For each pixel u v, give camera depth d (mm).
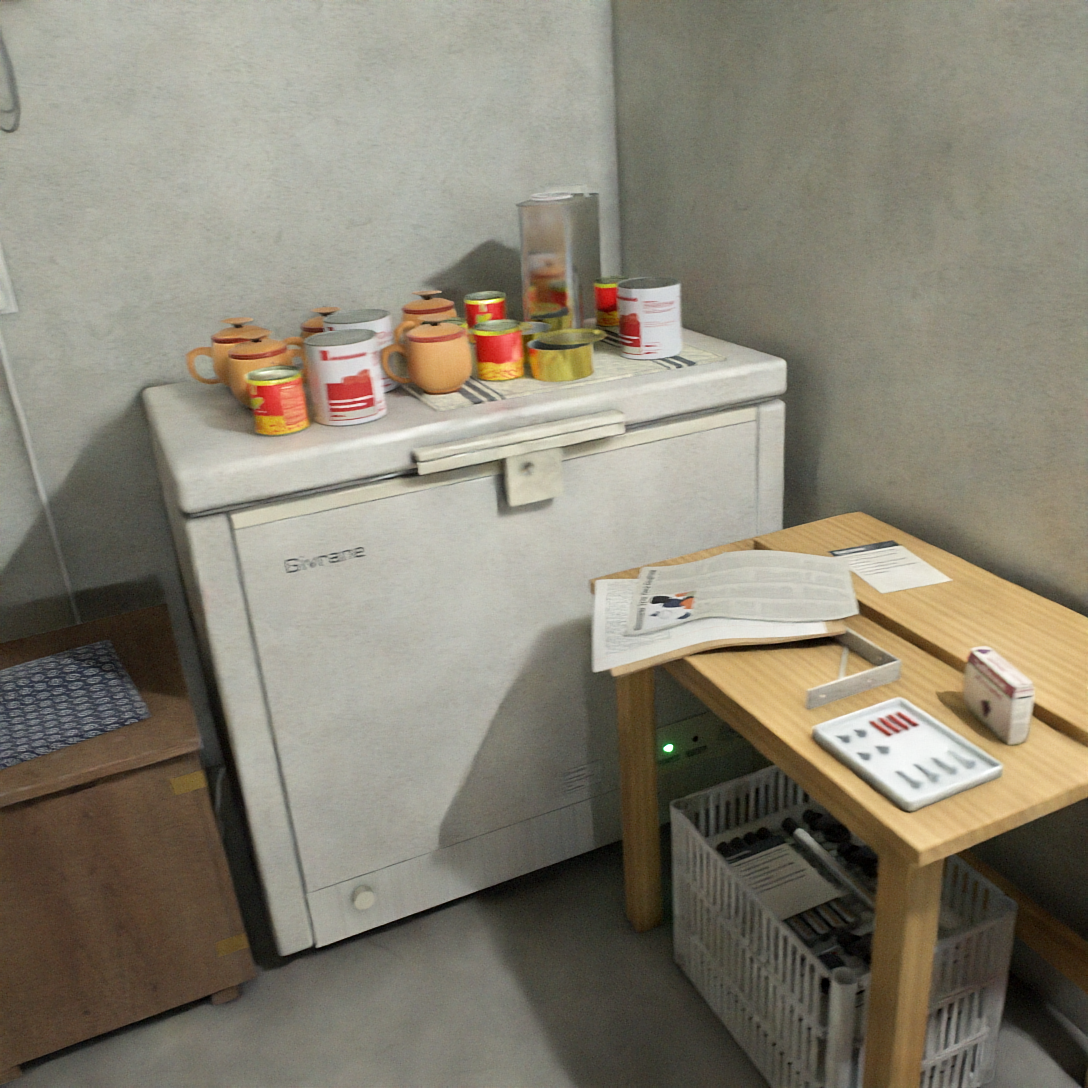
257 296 1963
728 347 1764
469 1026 1571
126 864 1477
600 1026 1555
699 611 1353
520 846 1787
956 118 1336
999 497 1411
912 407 1527
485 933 1744
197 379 1709
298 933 1660
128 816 1454
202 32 1781
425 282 2085
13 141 1722
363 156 1956
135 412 1944
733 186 1810
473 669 1627
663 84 1940
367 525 1474
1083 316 1230
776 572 1437
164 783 1459
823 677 1238
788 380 1788
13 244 1772
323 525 1447
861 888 1462
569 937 1723
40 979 1484
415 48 1929
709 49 1786
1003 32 1244
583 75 2074
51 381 1868
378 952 1721
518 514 1567
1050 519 1340
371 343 1468
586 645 1700
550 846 1814
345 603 1500
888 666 1207
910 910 1029
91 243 1820
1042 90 1213
